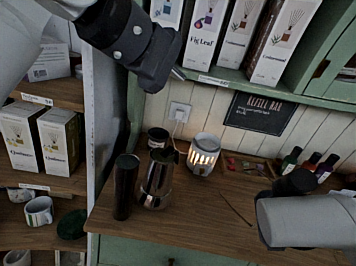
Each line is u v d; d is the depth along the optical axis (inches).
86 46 17.83
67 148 26.46
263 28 23.36
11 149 26.94
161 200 24.24
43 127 24.85
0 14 10.67
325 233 11.62
